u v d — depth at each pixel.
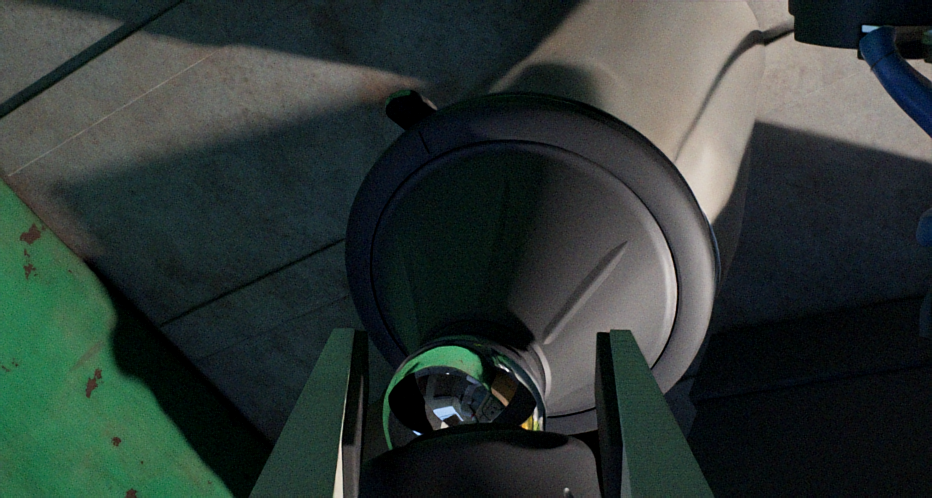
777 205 0.692
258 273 0.820
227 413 0.882
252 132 0.764
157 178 0.802
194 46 0.739
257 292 0.824
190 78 0.756
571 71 0.566
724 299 0.733
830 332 0.703
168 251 0.831
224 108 0.760
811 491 0.646
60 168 0.820
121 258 0.846
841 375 0.683
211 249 0.820
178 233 0.821
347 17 0.706
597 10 0.600
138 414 0.845
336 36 0.714
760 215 0.698
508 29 0.682
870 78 0.641
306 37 0.719
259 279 0.819
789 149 0.673
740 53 0.617
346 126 0.743
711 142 0.570
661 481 0.251
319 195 0.774
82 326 0.838
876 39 0.474
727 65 0.603
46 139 0.806
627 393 0.272
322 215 0.781
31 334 0.817
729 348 0.728
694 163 0.559
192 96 0.762
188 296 0.847
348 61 0.720
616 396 0.274
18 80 0.792
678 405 0.777
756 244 0.708
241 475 0.876
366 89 0.726
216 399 0.880
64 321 0.832
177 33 0.738
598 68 0.567
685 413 0.778
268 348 0.851
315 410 0.268
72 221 0.841
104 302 0.851
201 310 0.845
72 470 0.811
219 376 0.878
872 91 0.644
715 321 0.742
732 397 0.710
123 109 0.781
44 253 0.835
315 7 0.708
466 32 0.690
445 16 0.689
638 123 0.554
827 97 0.653
